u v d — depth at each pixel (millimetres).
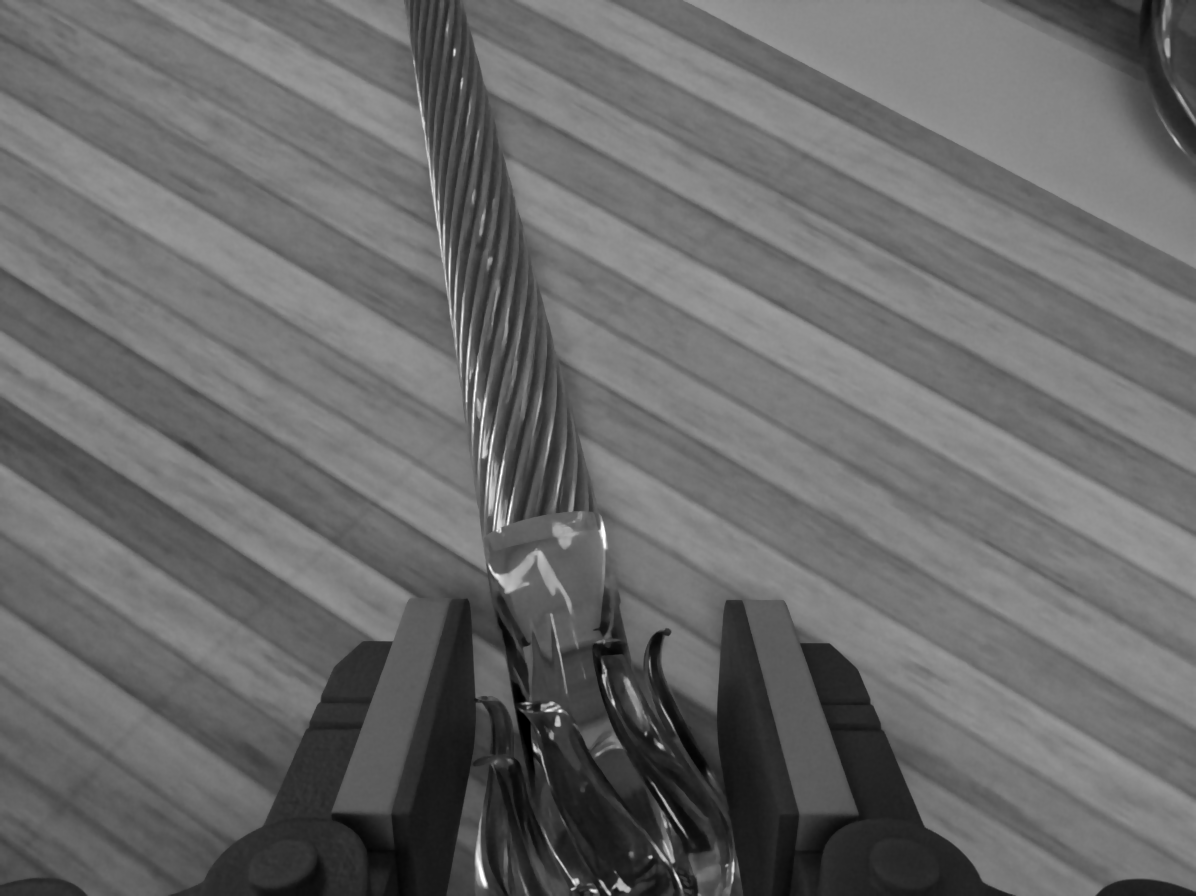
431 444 133
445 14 136
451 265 124
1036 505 129
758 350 135
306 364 136
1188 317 134
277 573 130
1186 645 124
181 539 131
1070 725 122
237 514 132
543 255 139
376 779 81
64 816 124
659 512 130
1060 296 135
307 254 140
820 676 102
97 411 136
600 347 136
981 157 140
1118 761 121
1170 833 119
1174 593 126
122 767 125
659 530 130
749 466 131
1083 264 136
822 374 134
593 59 146
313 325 138
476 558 129
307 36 148
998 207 139
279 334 138
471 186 125
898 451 131
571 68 146
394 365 136
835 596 127
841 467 131
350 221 141
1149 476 129
